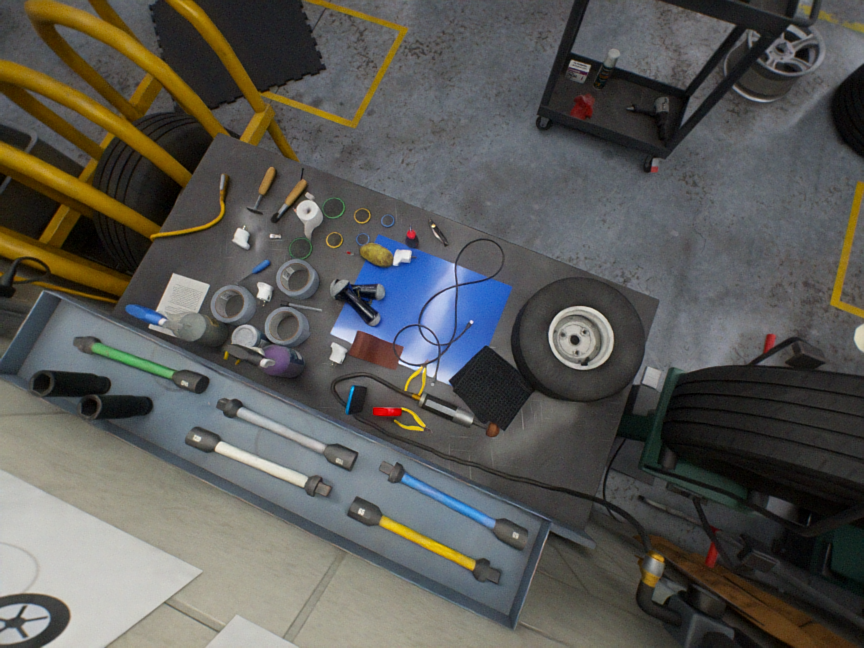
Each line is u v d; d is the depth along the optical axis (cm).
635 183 206.3
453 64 223.8
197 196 111.6
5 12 241.6
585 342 93.9
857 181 203.3
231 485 45.1
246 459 44.5
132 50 99.9
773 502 118.0
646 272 196.6
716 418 76.5
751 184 204.5
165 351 49.4
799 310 190.7
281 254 107.4
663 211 202.8
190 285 106.3
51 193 129.1
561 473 94.4
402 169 211.5
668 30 224.7
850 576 131.0
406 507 45.0
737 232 199.5
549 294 90.3
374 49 227.4
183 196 111.7
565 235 201.6
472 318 102.2
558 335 93.9
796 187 203.5
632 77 199.2
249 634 25.1
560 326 94.0
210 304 105.1
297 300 104.7
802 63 198.6
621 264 197.8
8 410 39.9
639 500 175.9
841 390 61.8
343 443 46.6
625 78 201.3
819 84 215.3
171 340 103.5
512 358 100.1
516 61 223.1
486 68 222.7
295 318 103.7
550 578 60.6
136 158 126.6
